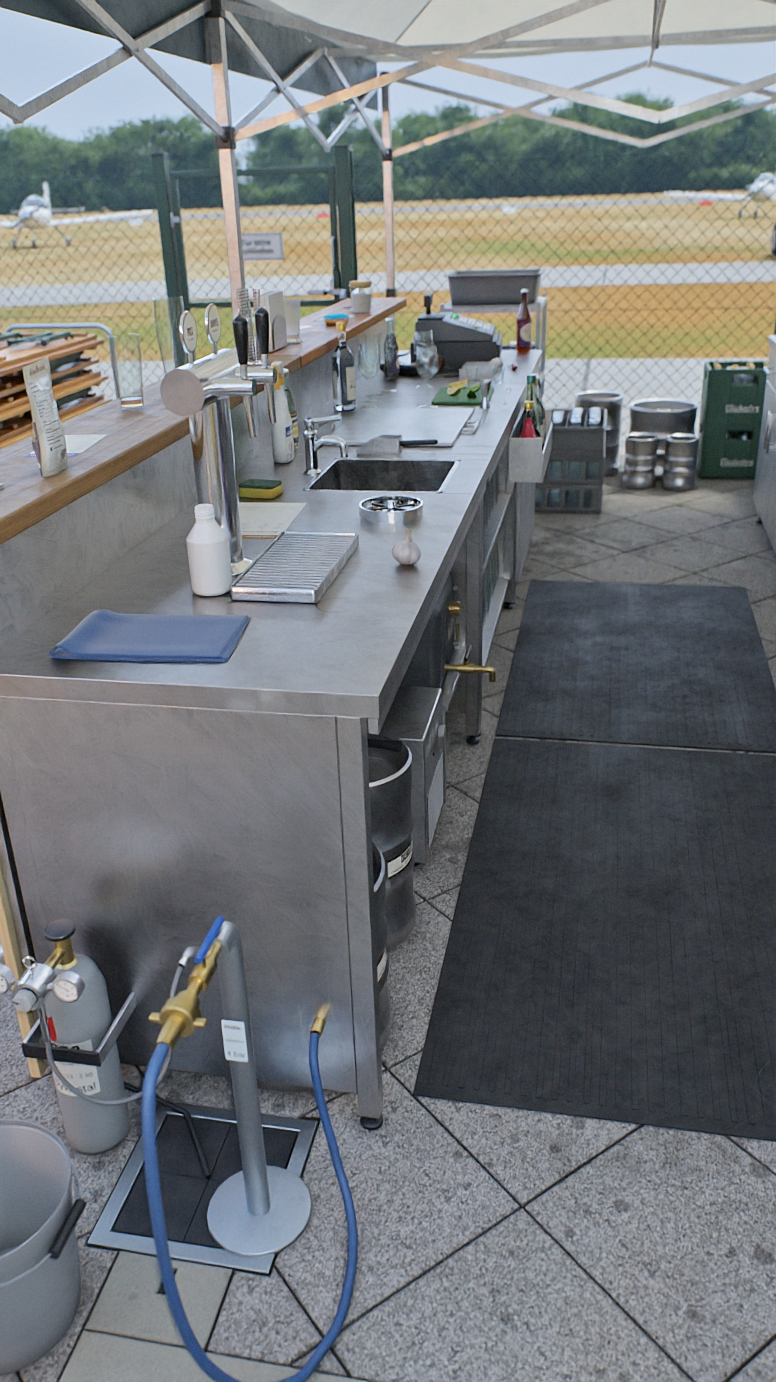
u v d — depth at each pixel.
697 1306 1.675
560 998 2.307
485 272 6.226
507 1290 1.710
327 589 2.052
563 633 4.173
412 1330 1.655
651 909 2.580
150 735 1.729
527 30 3.398
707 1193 1.861
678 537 5.267
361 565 2.176
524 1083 2.093
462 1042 2.200
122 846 1.836
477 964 2.419
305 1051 1.954
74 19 2.728
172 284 6.930
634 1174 1.902
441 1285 1.721
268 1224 1.820
